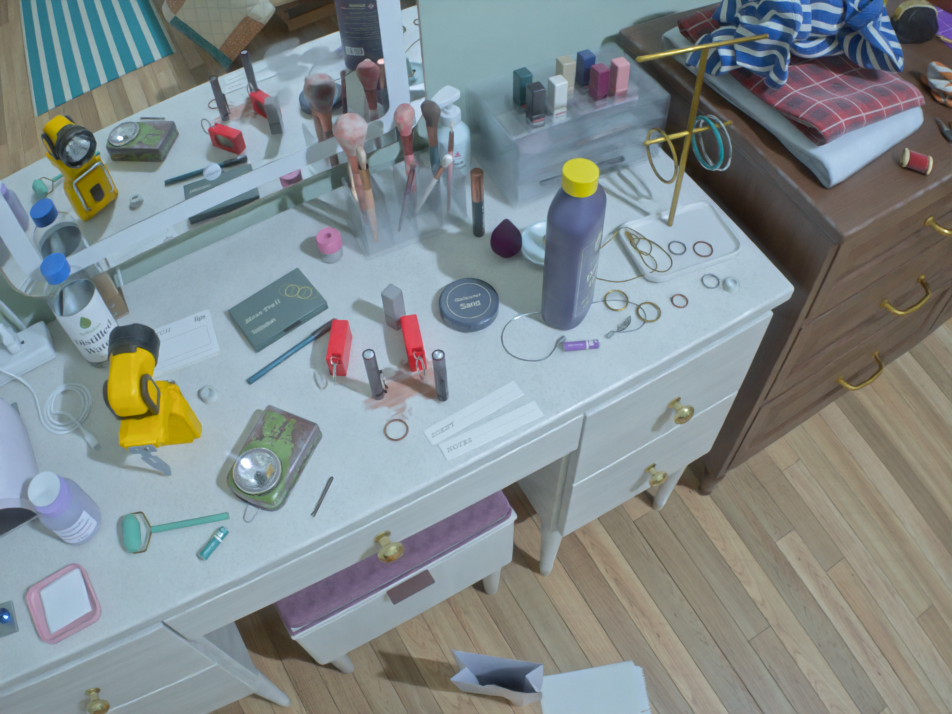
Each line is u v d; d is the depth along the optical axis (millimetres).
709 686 1414
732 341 1011
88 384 955
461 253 1040
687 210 1060
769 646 1447
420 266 1031
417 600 1263
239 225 1107
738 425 1354
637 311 975
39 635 763
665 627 1488
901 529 1555
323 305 990
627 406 988
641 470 1221
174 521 851
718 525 1598
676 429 1159
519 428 900
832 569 1523
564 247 843
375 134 1020
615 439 1055
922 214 1056
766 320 1021
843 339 1293
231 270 1043
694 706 1395
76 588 802
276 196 1102
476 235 1051
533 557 1585
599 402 933
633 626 1494
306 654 1489
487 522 1170
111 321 933
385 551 886
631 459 1154
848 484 1625
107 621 786
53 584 804
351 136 913
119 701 933
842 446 1677
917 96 951
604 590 1538
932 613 1442
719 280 1001
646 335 960
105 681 863
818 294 1041
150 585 810
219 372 956
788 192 959
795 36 866
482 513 1165
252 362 962
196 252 1064
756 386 1250
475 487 939
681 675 1431
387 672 1466
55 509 774
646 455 1177
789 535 1573
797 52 939
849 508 1594
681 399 1072
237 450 898
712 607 1503
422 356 923
